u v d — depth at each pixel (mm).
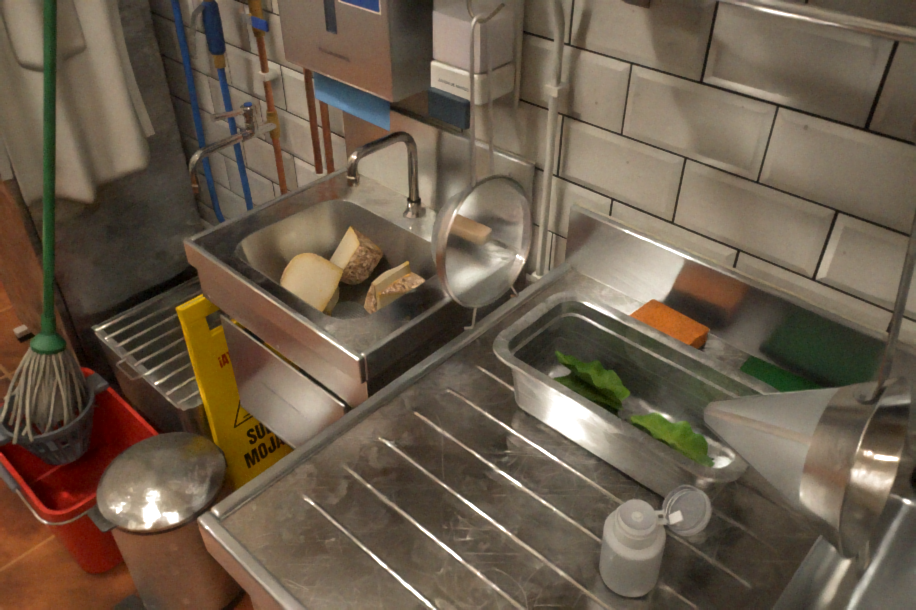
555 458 921
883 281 916
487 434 955
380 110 1290
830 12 484
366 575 800
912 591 921
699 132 993
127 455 1572
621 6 988
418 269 1375
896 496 880
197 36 1752
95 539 1705
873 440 675
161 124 1877
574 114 1120
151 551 1501
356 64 1214
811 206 938
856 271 934
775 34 872
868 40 811
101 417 2035
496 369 1050
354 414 972
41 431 1910
